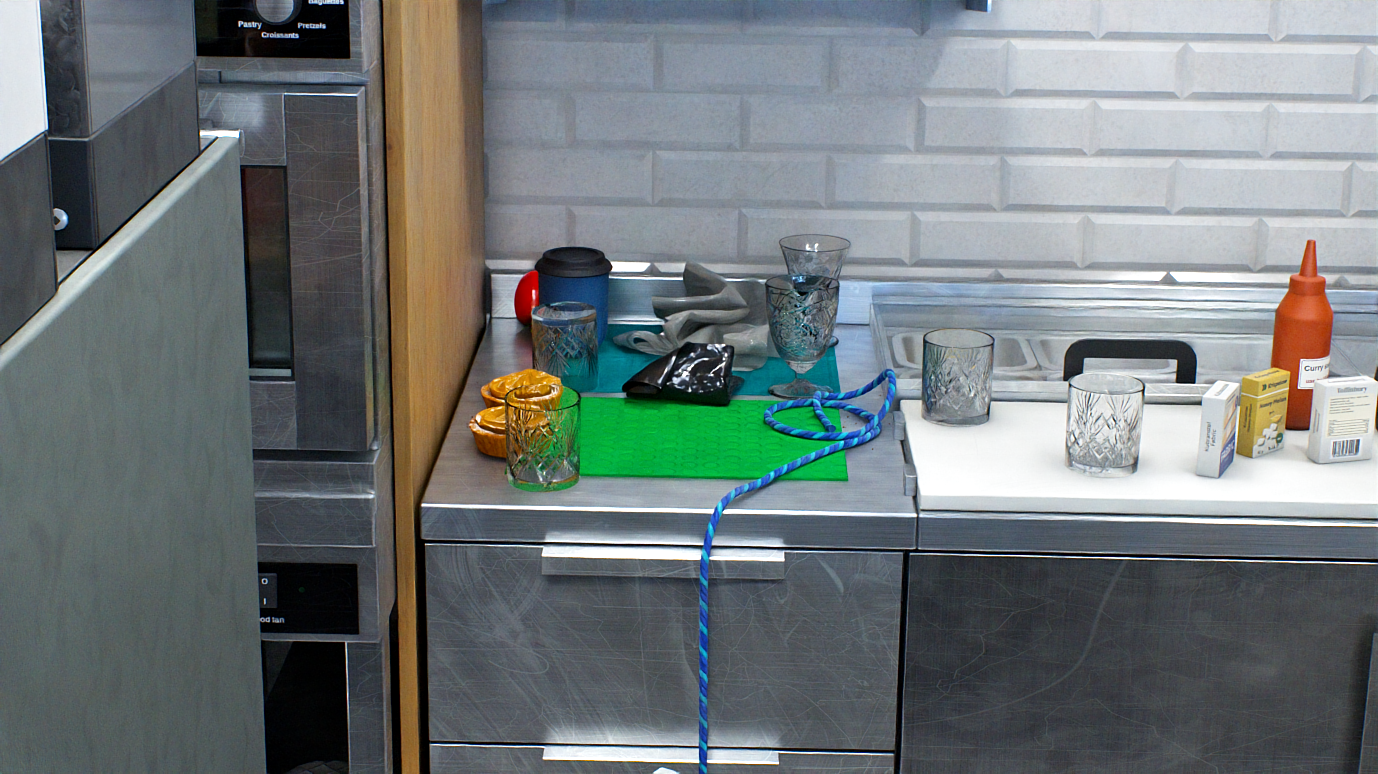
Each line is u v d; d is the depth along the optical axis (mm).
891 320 3052
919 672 2442
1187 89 2982
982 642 2431
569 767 2450
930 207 3034
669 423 2648
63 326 807
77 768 835
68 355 813
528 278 3012
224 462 1071
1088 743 2462
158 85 972
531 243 3056
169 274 959
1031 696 2448
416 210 2374
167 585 965
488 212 3045
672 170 3024
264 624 2313
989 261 3052
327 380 2224
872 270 3060
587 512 2393
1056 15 2955
